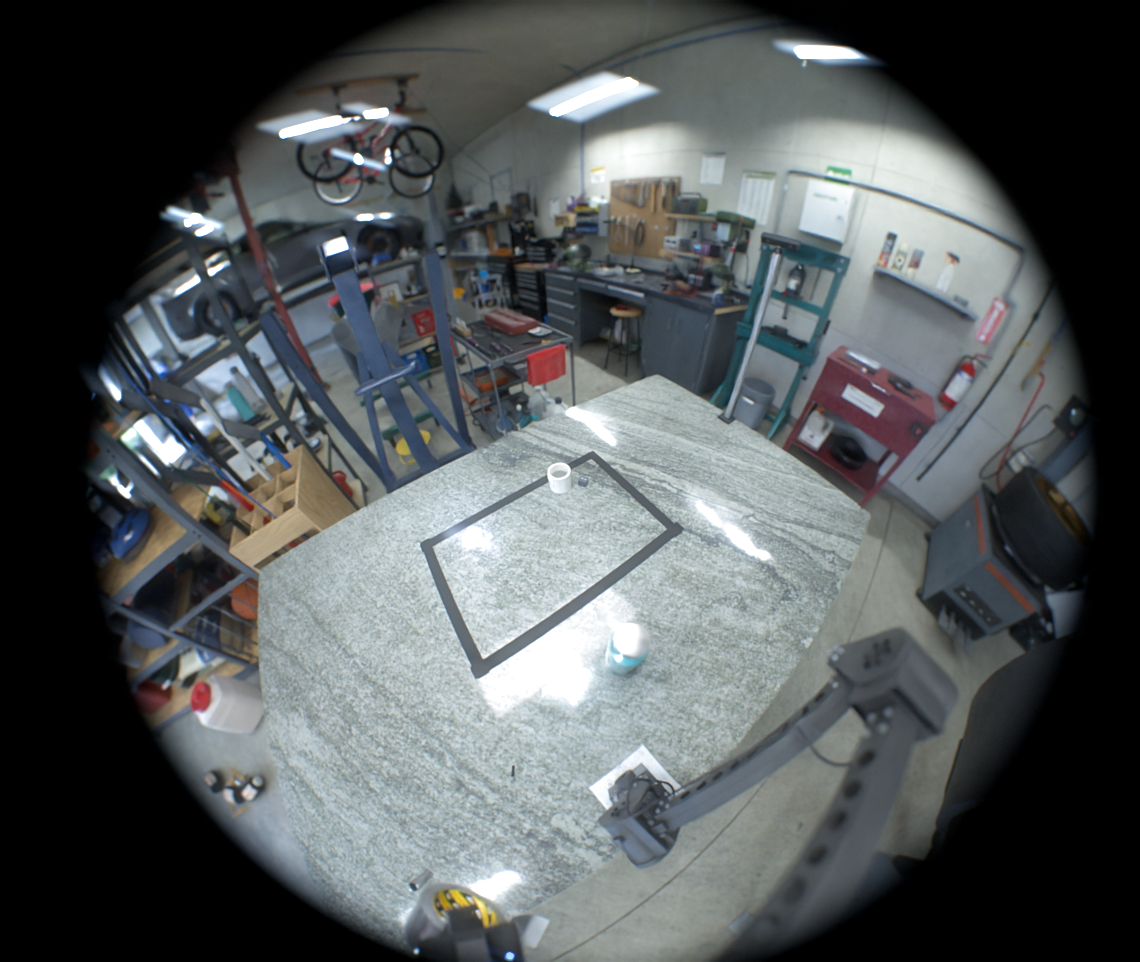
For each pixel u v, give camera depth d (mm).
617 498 870
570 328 3291
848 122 719
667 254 2202
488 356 1360
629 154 1978
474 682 527
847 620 1220
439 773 391
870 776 97
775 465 971
